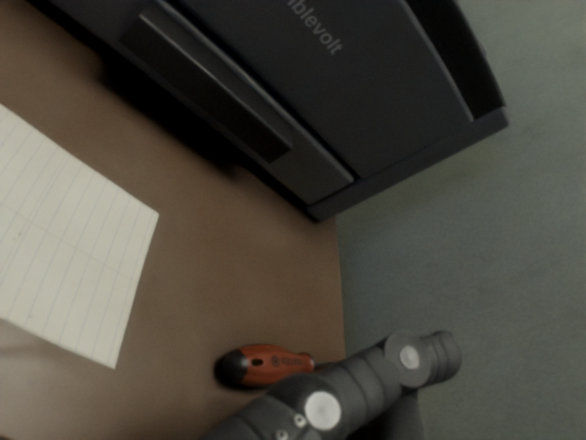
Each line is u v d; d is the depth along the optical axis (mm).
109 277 182
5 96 167
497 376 270
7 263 142
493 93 255
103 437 143
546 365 245
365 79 254
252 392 226
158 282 207
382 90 260
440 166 422
